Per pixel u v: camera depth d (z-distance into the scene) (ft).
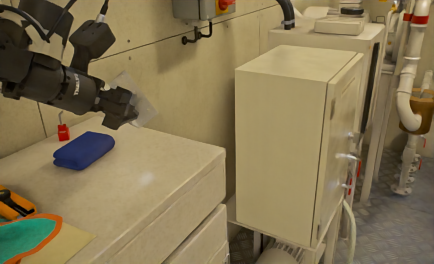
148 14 3.206
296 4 6.172
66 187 1.986
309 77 2.926
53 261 1.496
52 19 1.418
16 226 1.677
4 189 1.830
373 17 7.503
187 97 3.983
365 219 6.253
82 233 1.643
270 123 3.230
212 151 2.300
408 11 4.923
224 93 4.673
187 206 2.082
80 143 2.246
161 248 1.940
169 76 3.640
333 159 3.363
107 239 1.610
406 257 5.458
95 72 2.843
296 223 3.523
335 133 3.202
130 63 3.145
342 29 3.848
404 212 6.388
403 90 4.951
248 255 5.588
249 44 4.991
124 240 1.653
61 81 1.504
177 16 3.455
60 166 2.189
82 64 1.648
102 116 2.997
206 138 4.516
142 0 3.111
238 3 4.505
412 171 7.420
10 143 2.372
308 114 3.006
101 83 1.681
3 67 1.250
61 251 1.546
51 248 1.564
